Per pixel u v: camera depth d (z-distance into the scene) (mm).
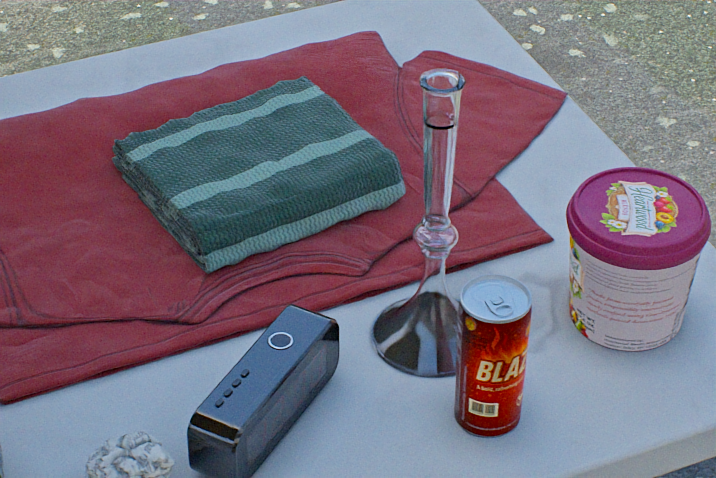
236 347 1405
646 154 2875
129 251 1485
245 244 1465
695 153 2879
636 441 1325
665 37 3161
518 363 1286
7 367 1376
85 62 1733
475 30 1786
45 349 1392
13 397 1349
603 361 1395
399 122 1636
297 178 1500
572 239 1376
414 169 1580
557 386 1372
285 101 1590
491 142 1619
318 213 1494
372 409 1350
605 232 1346
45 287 1448
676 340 1415
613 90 3024
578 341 1413
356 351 1402
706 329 1426
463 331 1274
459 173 1578
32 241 1494
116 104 1625
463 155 1600
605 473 1317
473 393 1301
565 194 1568
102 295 1438
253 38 1771
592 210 1367
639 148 2889
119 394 1361
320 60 1688
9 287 1447
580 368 1388
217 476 1269
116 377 1376
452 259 1481
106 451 1248
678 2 3257
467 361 1286
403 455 1311
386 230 1512
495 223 1527
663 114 2967
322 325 1333
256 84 1653
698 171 2839
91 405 1351
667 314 1384
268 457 1309
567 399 1360
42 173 1555
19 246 1490
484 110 1662
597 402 1358
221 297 1439
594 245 1343
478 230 1518
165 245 1493
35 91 1692
